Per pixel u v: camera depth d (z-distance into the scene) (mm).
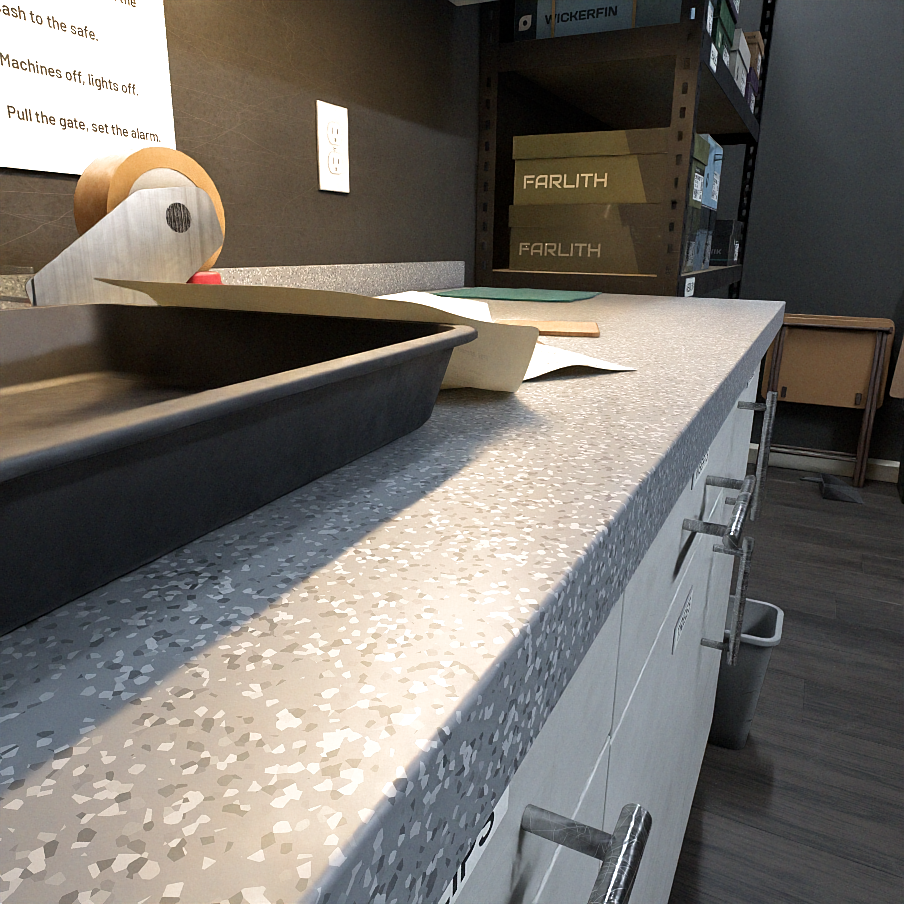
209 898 93
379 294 1141
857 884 1159
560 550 200
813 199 3126
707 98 1748
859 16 2900
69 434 140
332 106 997
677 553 568
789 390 3244
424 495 242
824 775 1397
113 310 420
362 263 1123
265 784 112
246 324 383
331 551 197
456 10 1274
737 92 1686
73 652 147
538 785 283
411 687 137
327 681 139
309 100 961
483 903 240
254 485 215
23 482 140
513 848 264
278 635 155
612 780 440
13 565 145
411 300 584
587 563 200
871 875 1176
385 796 110
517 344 354
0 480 125
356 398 255
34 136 635
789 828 1268
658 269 1319
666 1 1255
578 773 348
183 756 118
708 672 1099
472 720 136
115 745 120
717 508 839
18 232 640
